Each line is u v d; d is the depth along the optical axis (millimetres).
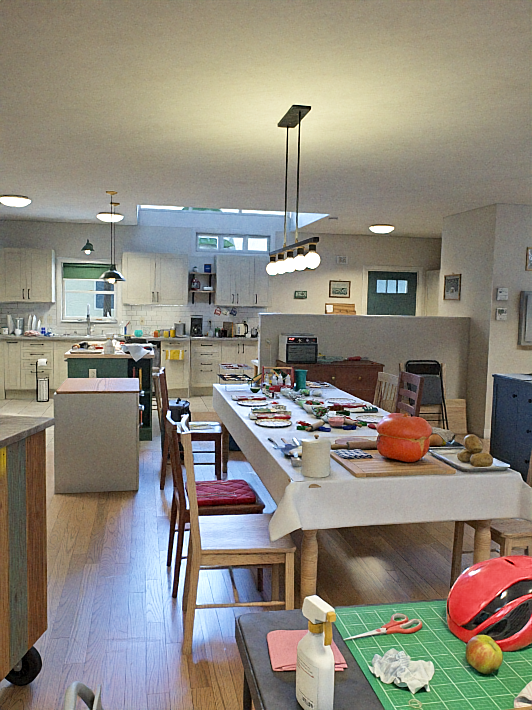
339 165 5015
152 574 3345
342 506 2574
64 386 4866
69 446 4661
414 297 10427
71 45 2728
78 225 9318
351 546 3787
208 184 5971
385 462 2782
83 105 3582
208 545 2613
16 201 6860
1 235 9130
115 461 4739
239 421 3915
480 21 2413
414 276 10393
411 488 2620
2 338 8657
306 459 2590
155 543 3768
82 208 7787
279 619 1505
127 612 2937
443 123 3786
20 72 3073
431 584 3297
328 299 10147
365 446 3022
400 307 10395
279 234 9899
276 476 2854
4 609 2107
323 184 5845
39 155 4887
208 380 9430
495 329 6824
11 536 2138
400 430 2718
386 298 10337
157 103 3516
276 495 2849
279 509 2483
